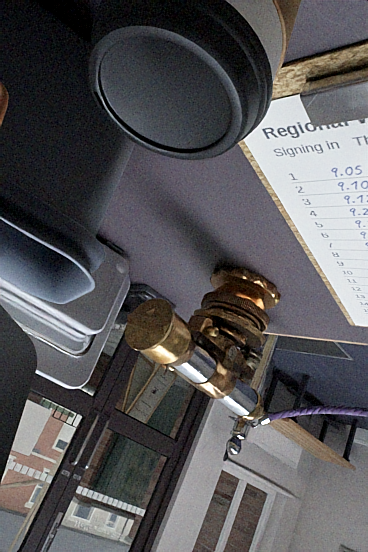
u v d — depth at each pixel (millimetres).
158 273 603
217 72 134
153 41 135
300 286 468
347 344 2881
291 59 243
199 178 374
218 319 477
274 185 334
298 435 3875
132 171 407
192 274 558
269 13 141
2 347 82
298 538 4485
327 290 451
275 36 145
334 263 393
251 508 4911
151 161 381
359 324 477
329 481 4579
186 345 413
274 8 144
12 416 80
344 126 261
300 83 250
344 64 229
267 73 140
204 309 481
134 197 448
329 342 2964
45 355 549
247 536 4778
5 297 532
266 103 150
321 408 1531
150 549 3395
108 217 514
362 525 4182
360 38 218
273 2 143
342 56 226
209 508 5242
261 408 535
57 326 560
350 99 230
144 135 175
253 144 305
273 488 4321
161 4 128
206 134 162
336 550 4213
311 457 4750
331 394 4007
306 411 1564
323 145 280
